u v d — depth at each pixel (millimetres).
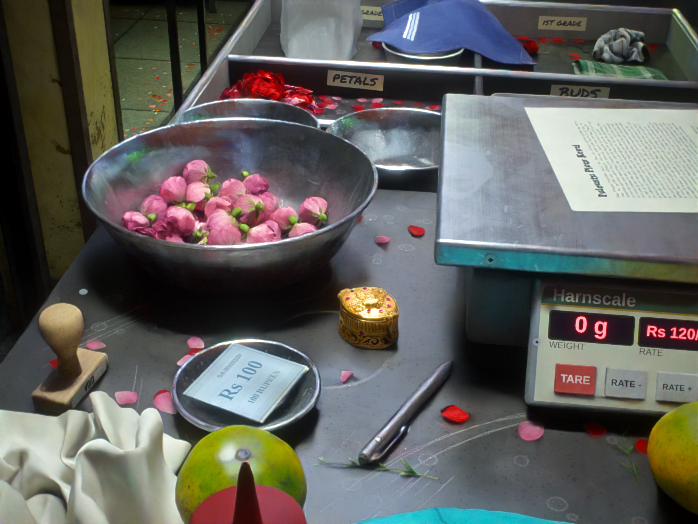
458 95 895
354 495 606
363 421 669
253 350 697
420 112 1133
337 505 598
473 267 658
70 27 1793
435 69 1351
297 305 797
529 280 676
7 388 692
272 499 364
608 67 1481
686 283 670
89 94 1927
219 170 937
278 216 877
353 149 881
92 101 1947
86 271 836
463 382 711
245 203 847
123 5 4589
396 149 1149
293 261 754
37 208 2008
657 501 608
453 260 655
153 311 784
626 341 655
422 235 908
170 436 651
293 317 781
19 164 1913
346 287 824
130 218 824
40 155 1942
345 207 876
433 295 816
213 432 571
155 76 3729
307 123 1117
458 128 824
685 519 595
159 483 584
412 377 715
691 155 783
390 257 870
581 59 1563
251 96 1244
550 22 1651
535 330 661
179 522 579
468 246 649
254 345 713
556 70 1512
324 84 1380
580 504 604
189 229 834
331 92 1386
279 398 651
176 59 2363
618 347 656
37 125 1906
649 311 654
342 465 630
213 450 548
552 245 647
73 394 664
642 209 696
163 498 580
